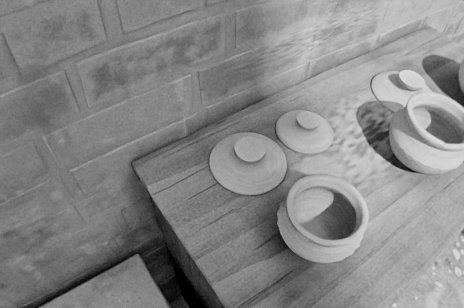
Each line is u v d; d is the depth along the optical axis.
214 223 0.494
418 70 0.751
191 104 0.558
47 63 0.357
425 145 0.493
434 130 0.585
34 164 0.444
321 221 0.492
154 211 0.727
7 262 0.545
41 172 0.462
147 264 0.901
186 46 0.464
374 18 0.705
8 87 0.349
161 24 0.418
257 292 0.433
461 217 0.508
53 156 0.459
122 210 0.653
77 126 0.447
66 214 0.558
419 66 0.762
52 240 0.583
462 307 1.261
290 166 0.562
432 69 0.758
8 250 0.526
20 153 0.417
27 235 0.532
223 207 0.511
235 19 0.483
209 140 0.591
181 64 0.482
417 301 1.286
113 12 0.367
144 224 0.739
